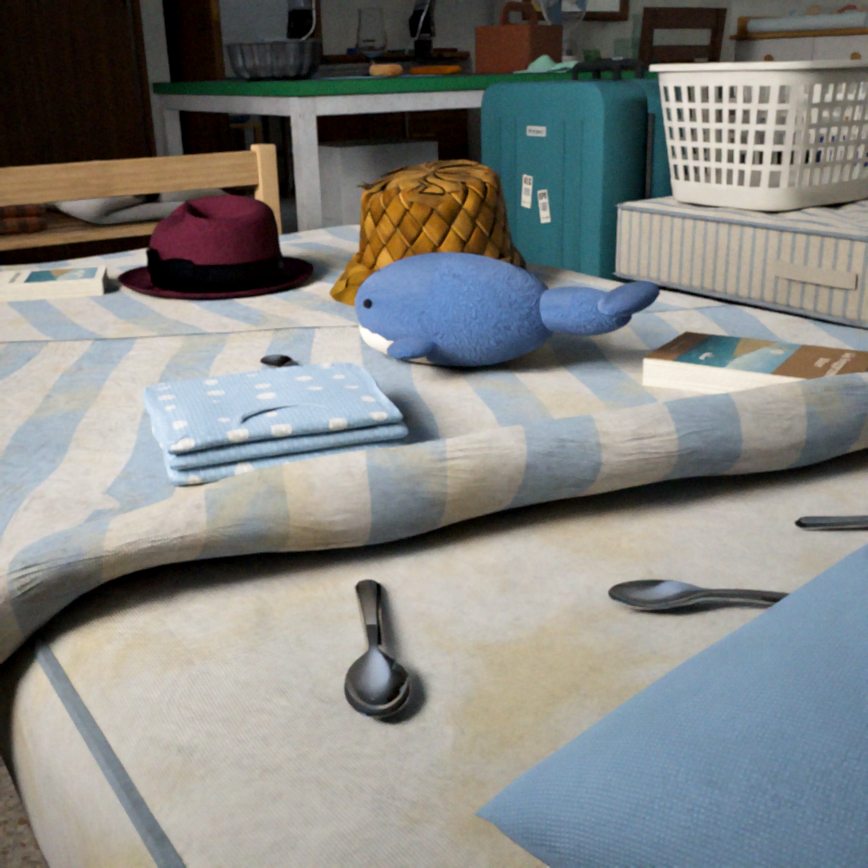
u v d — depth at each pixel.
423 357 0.974
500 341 0.933
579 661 0.507
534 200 2.482
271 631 0.538
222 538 0.568
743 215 1.996
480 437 0.637
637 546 0.626
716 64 1.940
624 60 2.473
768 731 0.274
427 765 0.433
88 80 3.634
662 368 0.916
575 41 4.709
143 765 0.454
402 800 0.412
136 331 1.176
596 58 4.694
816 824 0.249
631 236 2.220
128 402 0.917
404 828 0.397
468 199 1.219
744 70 1.904
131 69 3.705
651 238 2.172
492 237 1.260
